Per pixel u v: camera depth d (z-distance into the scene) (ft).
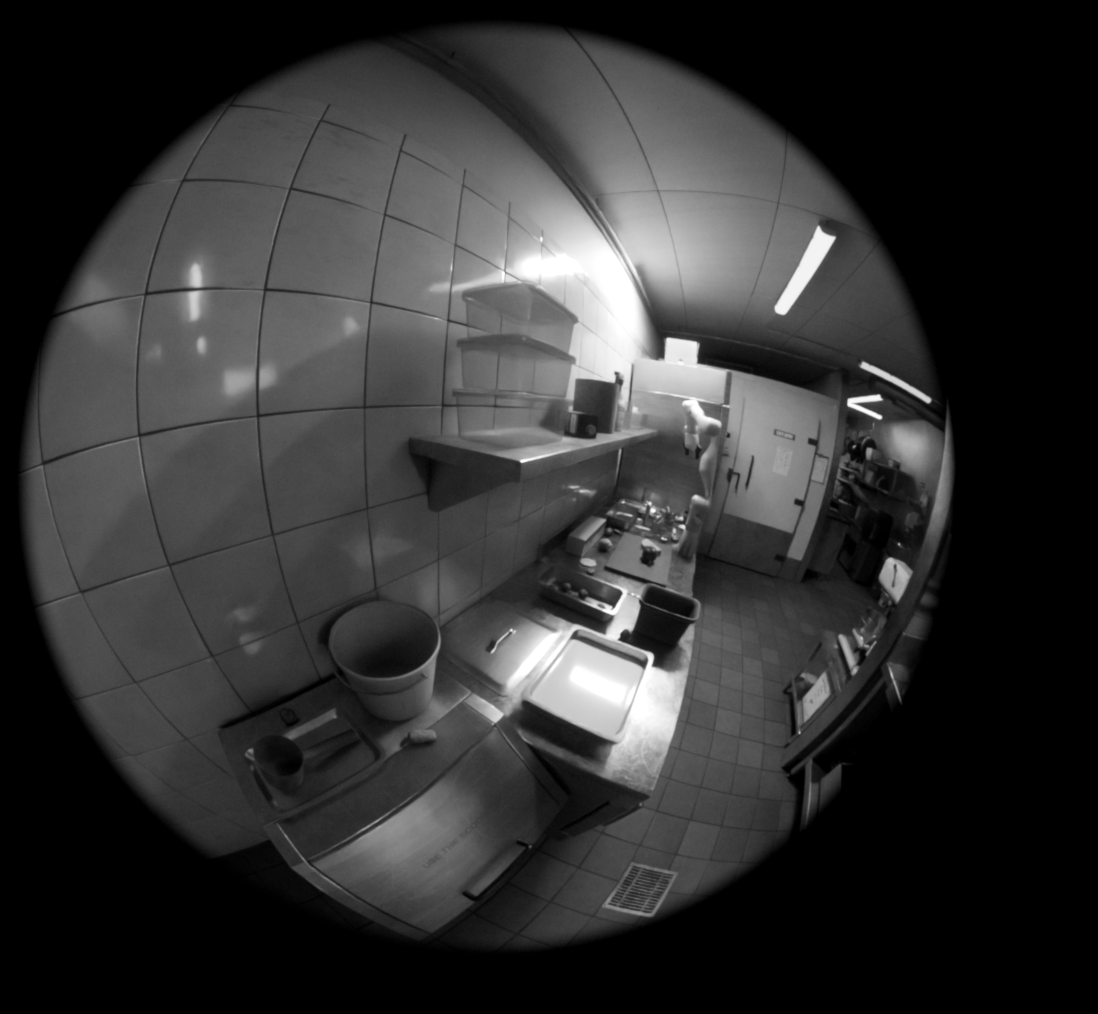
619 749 1.498
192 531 1.001
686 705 4.003
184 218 0.453
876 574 5.164
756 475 8.169
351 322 1.455
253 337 1.052
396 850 0.713
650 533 5.347
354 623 1.768
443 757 1.313
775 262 2.669
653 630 2.634
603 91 0.883
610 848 1.659
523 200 2.179
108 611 0.535
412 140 1.107
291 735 1.174
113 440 0.573
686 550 4.410
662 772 2.754
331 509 1.684
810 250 1.598
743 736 2.823
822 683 2.199
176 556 0.929
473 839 0.953
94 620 0.437
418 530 2.328
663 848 1.376
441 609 2.814
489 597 3.386
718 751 2.757
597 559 4.355
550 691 2.011
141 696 0.591
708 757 2.726
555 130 1.741
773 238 2.097
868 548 5.540
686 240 3.507
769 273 3.121
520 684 2.195
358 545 1.901
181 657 0.908
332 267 1.230
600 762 1.416
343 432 1.633
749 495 8.463
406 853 0.721
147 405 0.699
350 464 1.725
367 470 1.834
